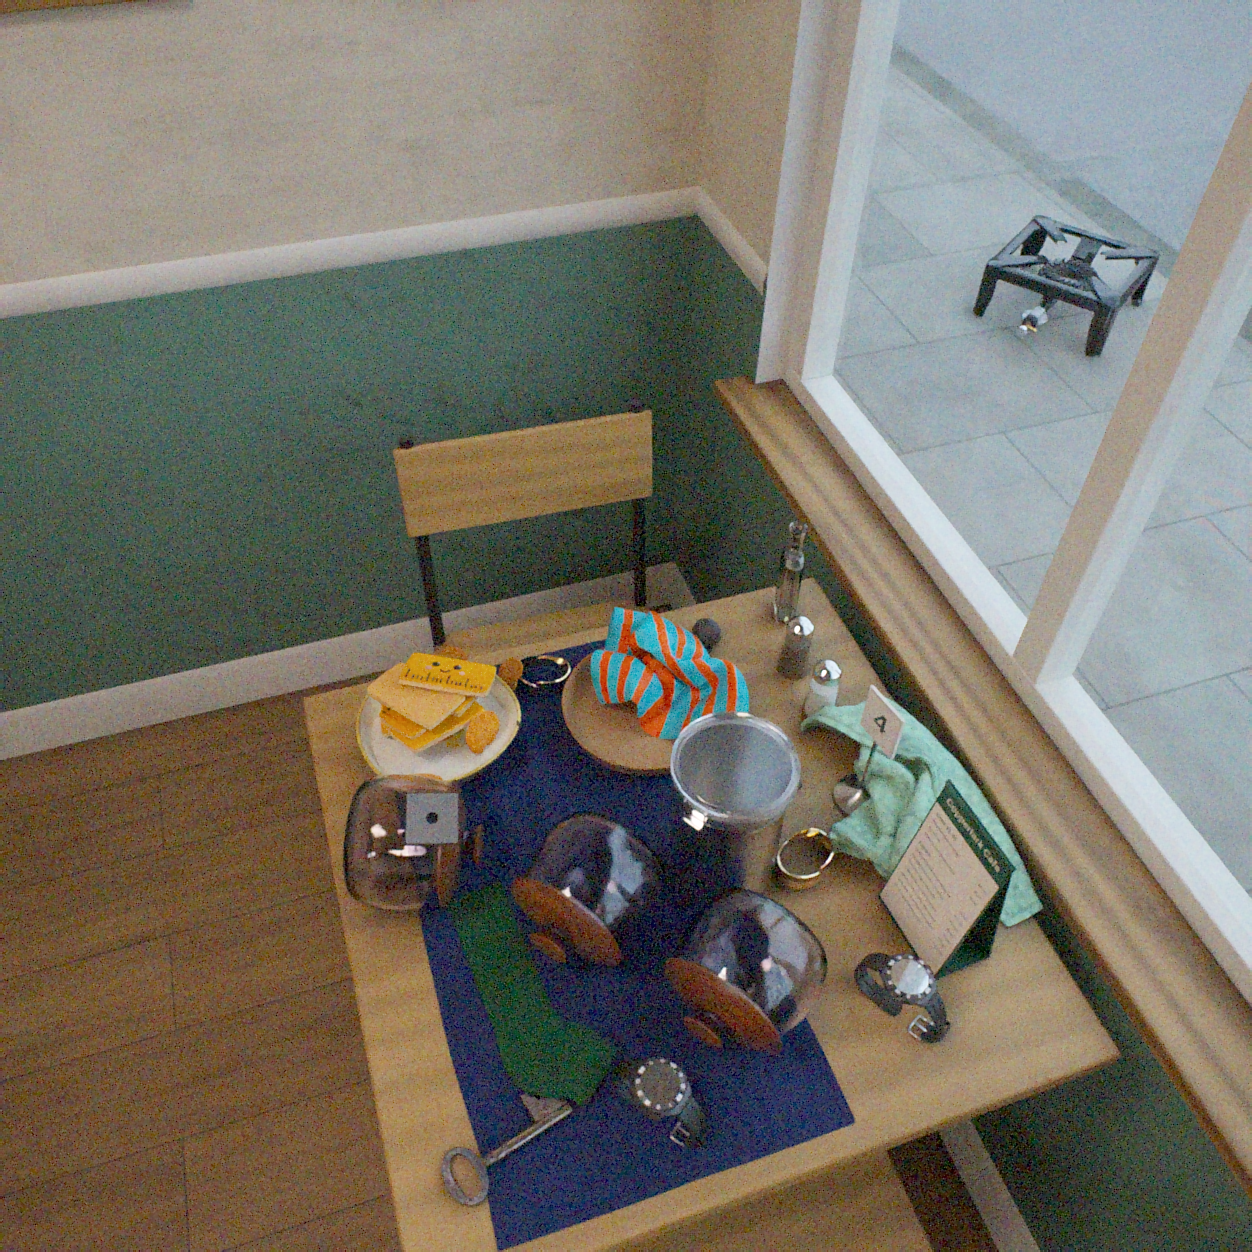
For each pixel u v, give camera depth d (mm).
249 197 1585
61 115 1435
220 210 1584
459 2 1494
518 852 1215
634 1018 1090
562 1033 1074
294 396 1835
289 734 2241
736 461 1928
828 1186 1253
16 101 1407
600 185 1747
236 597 2097
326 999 1863
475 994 1104
